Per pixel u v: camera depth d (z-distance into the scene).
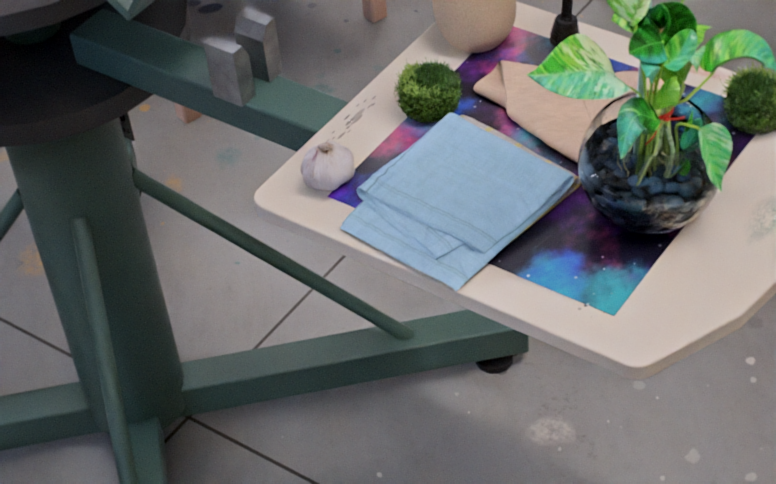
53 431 2.378
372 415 2.427
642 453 2.333
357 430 2.408
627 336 1.346
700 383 2.421
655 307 1.368
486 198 1.458
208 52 1.687
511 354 2.443
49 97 1.827
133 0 1.435
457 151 1.506
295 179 1.528
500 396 2.434
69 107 1.810
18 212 2.109
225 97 1.719
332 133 1.573
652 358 1.326
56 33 1.918
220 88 1.715
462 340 2.402
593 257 1.416
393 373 2.424
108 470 2.391
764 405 2.379
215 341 2.566
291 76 3.059
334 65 3.073
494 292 1.397
